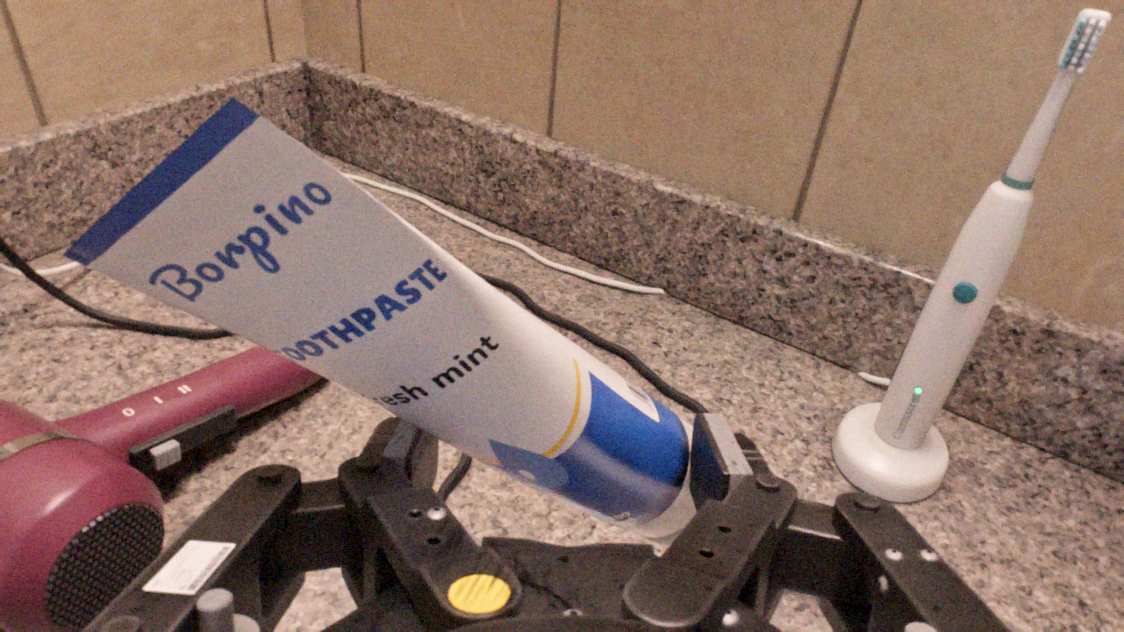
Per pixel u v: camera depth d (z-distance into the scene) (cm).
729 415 48.1
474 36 59.9
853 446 44.2
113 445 36.9
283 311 14.8
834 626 15.1
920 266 48.0
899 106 44.9
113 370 47.3
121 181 59.3
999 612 38.0
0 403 35.1
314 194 12.5
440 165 65.8
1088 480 45.9
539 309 54.8
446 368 15.4
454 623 10.4
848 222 49.9
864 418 45.7
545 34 56.2
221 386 41.6
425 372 15.5
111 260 13.8
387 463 16.0
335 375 16.3
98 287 54.0
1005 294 46.0
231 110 11.0
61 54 54.2
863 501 15.1
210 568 12.2
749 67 48.9
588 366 17.5
